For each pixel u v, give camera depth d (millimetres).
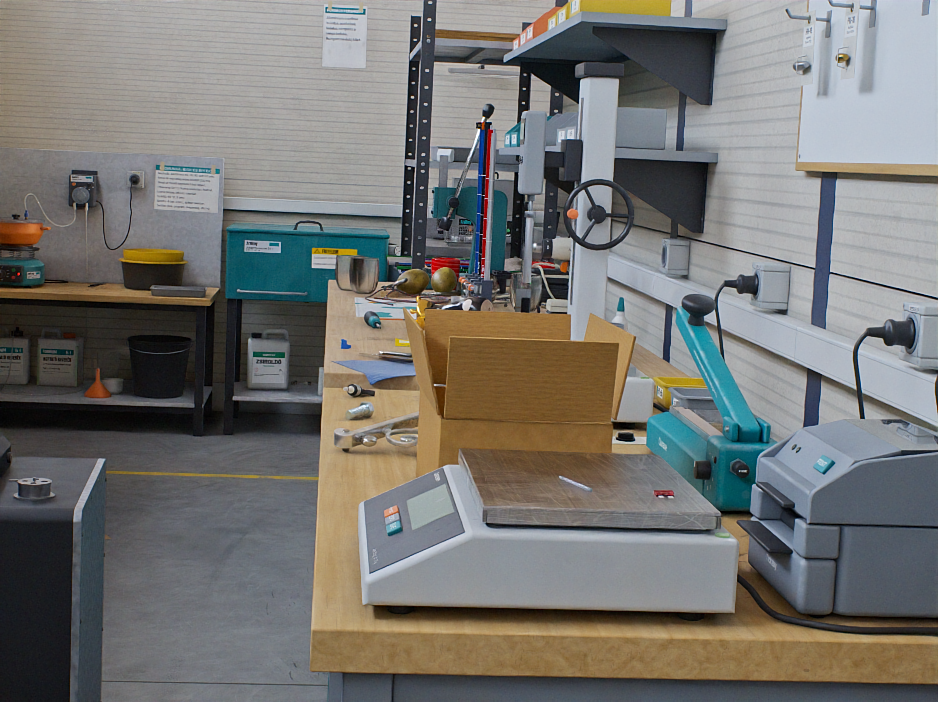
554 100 4987
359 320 3773
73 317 7726
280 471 6443
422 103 4953
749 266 2997
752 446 1912
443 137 7773
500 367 1782
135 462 6480
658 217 3851
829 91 2491
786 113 2792
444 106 7756
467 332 2064
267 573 4885
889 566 1484
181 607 4482
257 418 7680
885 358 2148
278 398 7197
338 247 7117
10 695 2484
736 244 3103
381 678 1431
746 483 1913
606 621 1453
